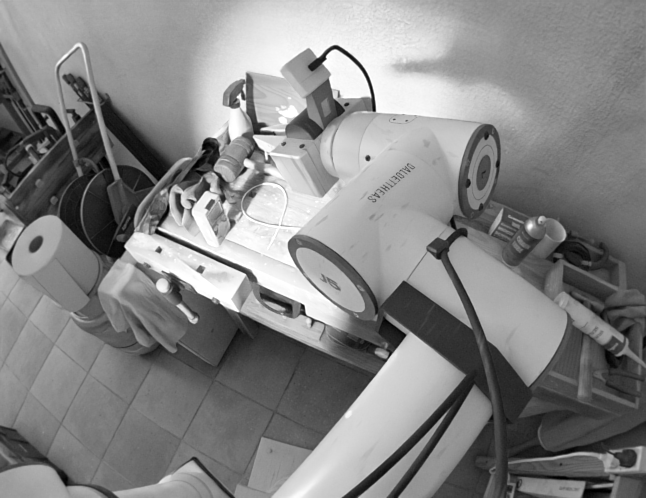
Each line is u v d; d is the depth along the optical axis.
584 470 0.636
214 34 0.820
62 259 0.878
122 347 1.351
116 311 0.943
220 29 0.799
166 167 1.595
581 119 0.595
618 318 0.697
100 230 1.139
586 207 0.771
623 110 0.517
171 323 1.122
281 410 1.437
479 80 0.655
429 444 0.149
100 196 1.121
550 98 0.602
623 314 0.665
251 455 1.341
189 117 1.190
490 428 1.381
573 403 0.654
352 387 1.486
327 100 0.311
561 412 1.045
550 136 0.675
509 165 0.803
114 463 1.284
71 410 1.383
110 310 0.934
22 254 0.839
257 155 0.963
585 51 0.472
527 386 0.175
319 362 1.540
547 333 0.174
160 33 0.868
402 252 0.202
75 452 1.286
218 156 0.918
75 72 1.178
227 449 1.350
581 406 0.649
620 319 0.691
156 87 1.100
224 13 0.747
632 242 0.761
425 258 0.198
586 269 0.798
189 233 0.835
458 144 0.229
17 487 0.169
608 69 0.471
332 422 1.414
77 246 0.956
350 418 0.189
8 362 1.469
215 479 0.558
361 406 0.190
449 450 0.164
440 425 0.154
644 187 0.617
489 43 0.572
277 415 1.426
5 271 1.754
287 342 1.583
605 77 0.489
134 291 0.948
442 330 0.180
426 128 0.250
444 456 0.163
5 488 0.160
